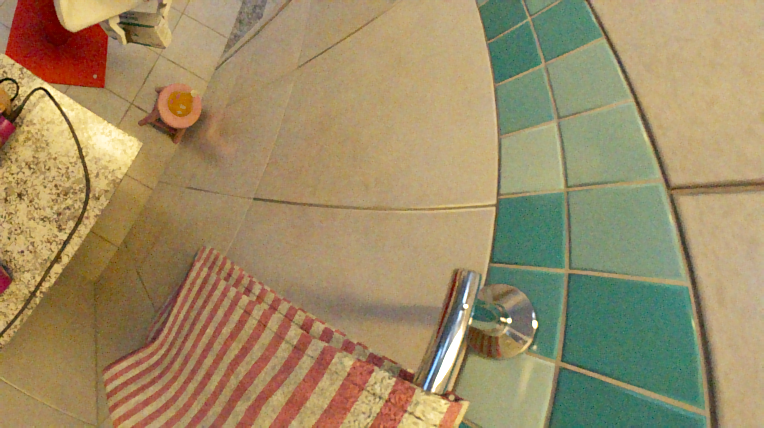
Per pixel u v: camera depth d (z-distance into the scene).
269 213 0.355
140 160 1.202
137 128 1.265
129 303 0.564
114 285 0.753
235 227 0.417
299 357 0.088
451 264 0.074
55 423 0.220
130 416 0.142
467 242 0.071
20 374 0.313
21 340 0.417
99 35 1.453
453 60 0.157
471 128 0.112
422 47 0.209
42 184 0.398
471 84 0.126
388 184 0.182
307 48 0.526
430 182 0.134
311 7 0.592
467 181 0.097
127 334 0.449
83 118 0.443
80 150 0.414
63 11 0.305
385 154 0.207
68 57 1.401
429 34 0.203
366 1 0.365
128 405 0.158
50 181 0.400
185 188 0.795
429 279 0.083
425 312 0.069
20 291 0.325
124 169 0.409
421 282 0.088
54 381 0.329
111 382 0.206
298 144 0.391
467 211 0.084
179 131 1.116
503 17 0.101
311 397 0.058
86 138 0.430
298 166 0.358
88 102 1.317
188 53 1.426
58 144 0.425
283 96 0.534
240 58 1.023
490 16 0.117
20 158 0.414
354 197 0.219
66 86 1.350
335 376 0.058
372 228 0.171
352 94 0.316
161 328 0.261
